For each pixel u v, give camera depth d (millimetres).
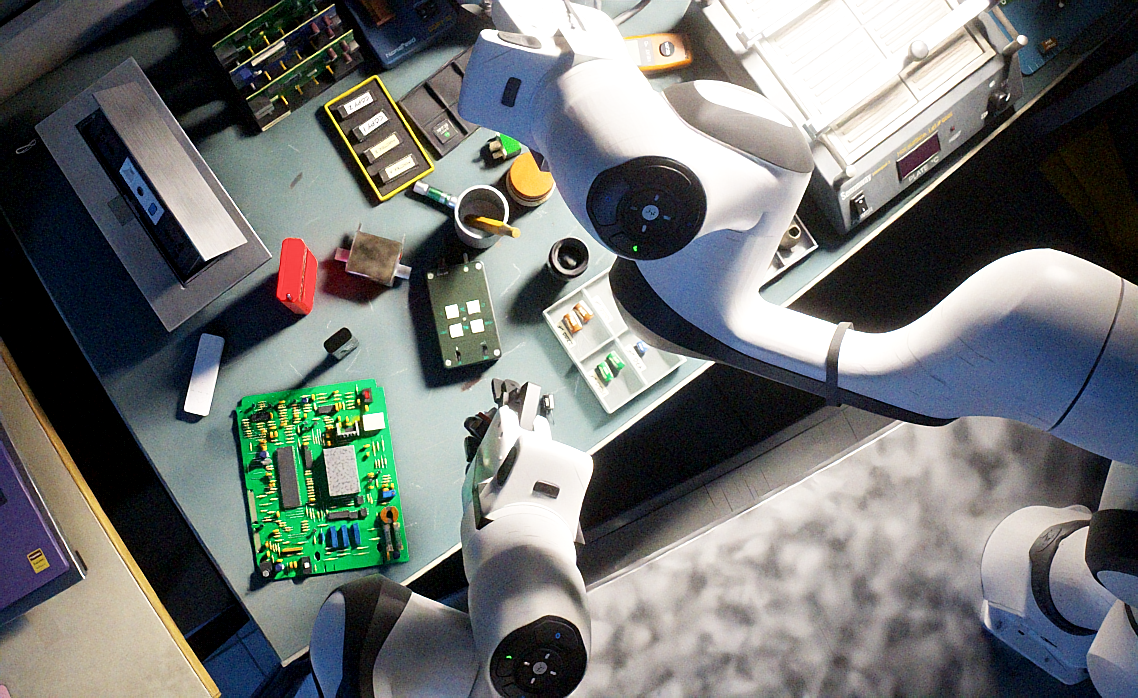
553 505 908
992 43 1270
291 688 1673
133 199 1221
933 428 1304
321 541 1182
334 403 1222
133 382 1231
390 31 1318
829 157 1232
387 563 1177
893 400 741
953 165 1306
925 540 1267
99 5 1283
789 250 1266
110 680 1157
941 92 1247
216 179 1223
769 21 1220
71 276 1263
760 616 1245
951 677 1220
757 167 746
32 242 1273
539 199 1270
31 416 1237
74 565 1151
